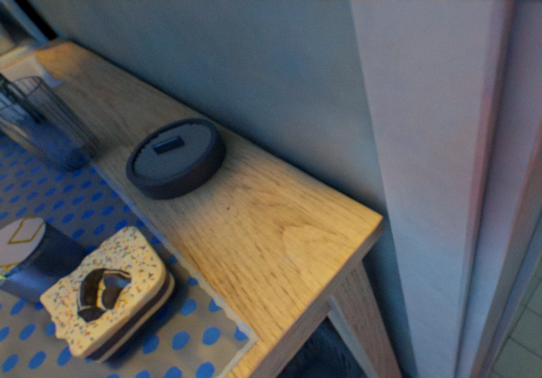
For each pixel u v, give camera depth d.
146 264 0.257
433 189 0.203
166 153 0.381
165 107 0.488
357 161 0.277
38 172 0.446
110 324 0.233
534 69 0.131
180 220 0.339
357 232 0.288
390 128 0.191
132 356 0.257
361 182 0.298
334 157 0.300
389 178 0.229
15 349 0.282
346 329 0.412
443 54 0.136
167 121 0.463
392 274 0.409
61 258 0.303
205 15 0.281
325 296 0.271
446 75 0.142
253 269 0.286
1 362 0.276
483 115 0.145
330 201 0.315
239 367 0.237
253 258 0.293
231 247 0.305
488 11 0.113
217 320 0.262
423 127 0.172
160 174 0.361
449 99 0.149
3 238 0.299
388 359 0.582
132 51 0.511
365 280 0.373
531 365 0.872
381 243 0.364
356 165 0.283
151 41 0.420
